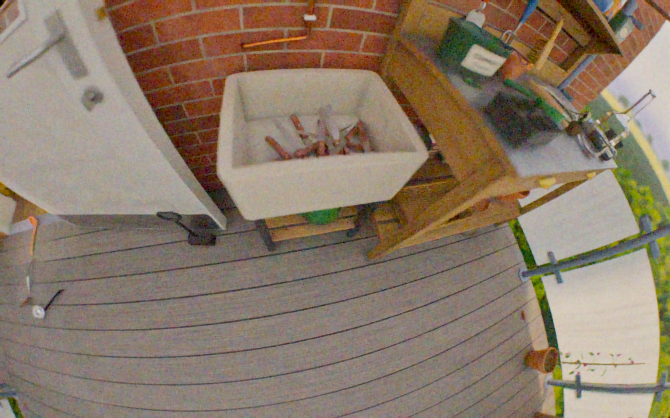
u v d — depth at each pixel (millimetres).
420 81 486
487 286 1129
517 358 954
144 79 430
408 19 438
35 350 401
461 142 421
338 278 1018
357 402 775
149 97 492
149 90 471
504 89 449
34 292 555
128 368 618
